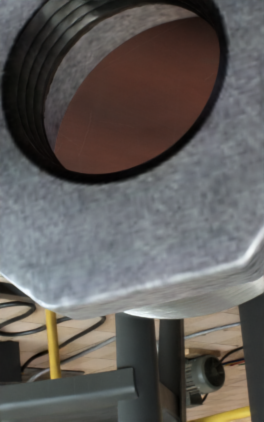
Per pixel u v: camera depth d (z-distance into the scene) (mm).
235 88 95
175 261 92
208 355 2798
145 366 1103
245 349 124
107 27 135
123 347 1117
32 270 99
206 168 94
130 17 135
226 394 3927
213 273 90
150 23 138
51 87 135
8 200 103
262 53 95
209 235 91
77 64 137
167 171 96
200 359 2778
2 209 103
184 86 169
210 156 94
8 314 2136
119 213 96
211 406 4270
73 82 140
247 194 91
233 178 92
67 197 100
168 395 1343
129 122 181
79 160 196
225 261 89
